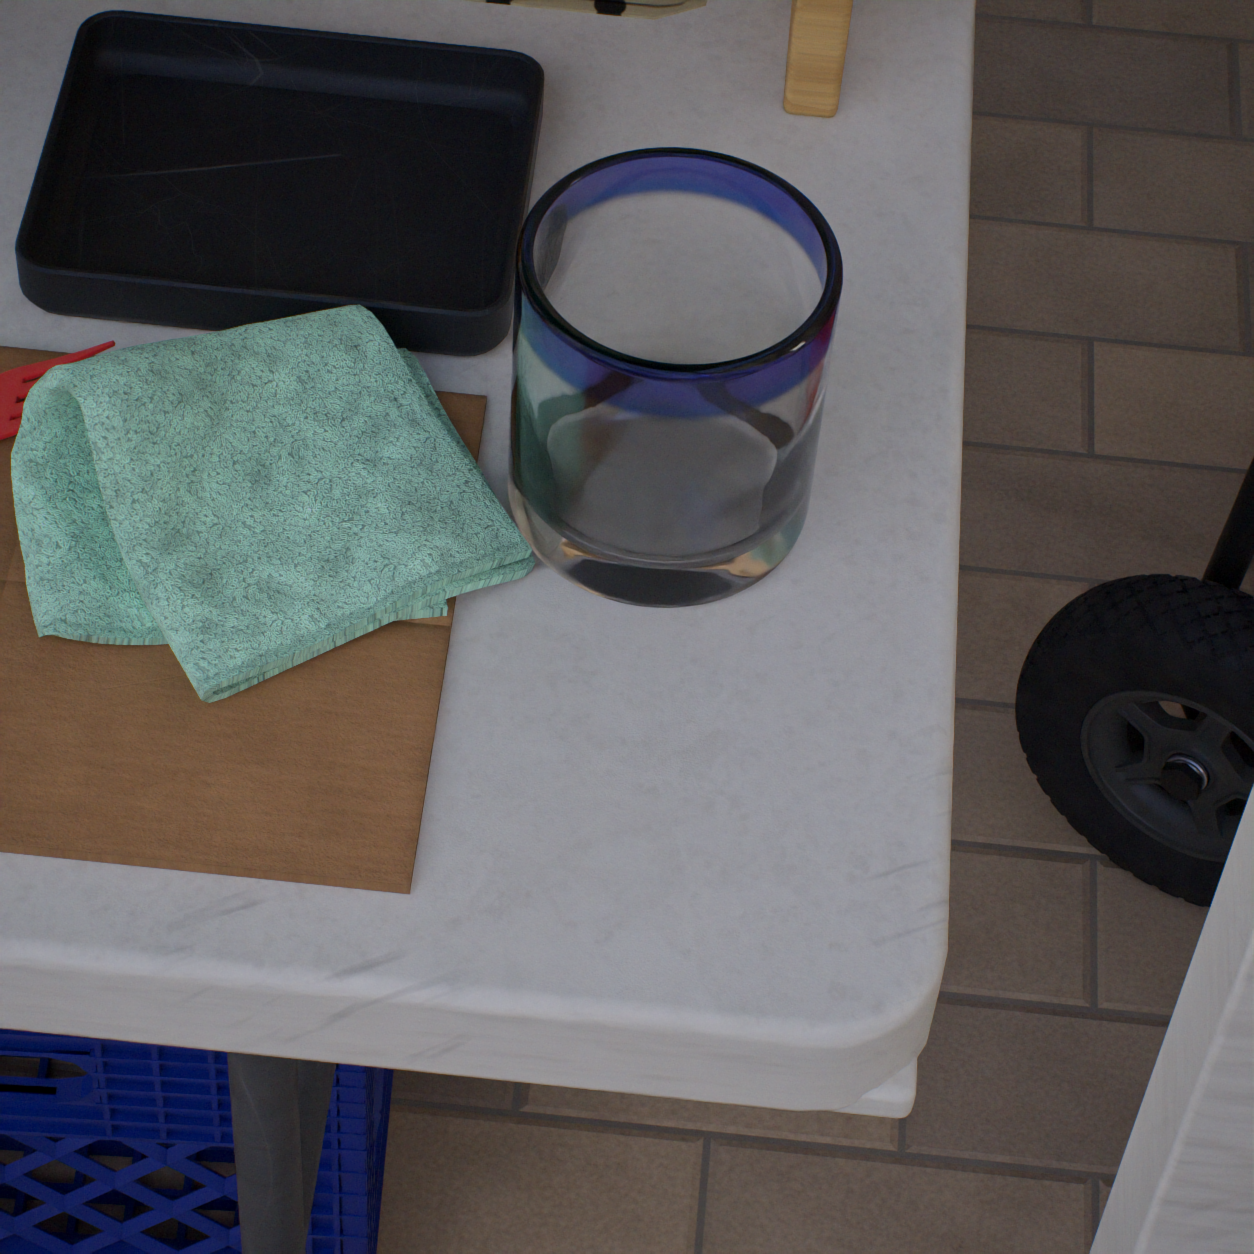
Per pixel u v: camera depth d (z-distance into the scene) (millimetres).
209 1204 1615
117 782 868
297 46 1040
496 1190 1635
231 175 1020
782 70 1069
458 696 898
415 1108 1662
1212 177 2135
